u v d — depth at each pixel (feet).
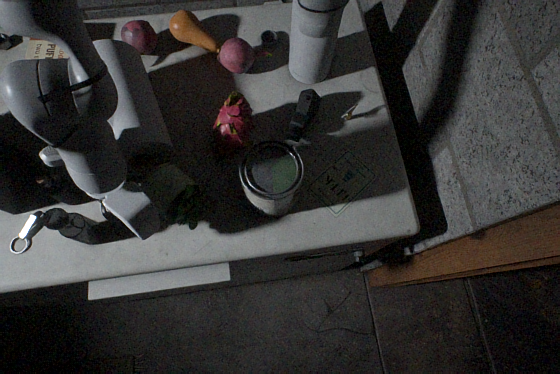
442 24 2.120
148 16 2.652
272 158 1.925
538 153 1.525
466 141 2.039
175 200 1.994
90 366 4.357
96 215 2.163
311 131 2.400
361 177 2.299
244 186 1.890
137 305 4.619
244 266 2.637
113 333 4.501
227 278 2.148
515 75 1.598
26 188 2.144
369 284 4.819
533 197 1.586
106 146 1.458
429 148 2.493
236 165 2.302
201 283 2.133
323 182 2.278
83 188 1.632
